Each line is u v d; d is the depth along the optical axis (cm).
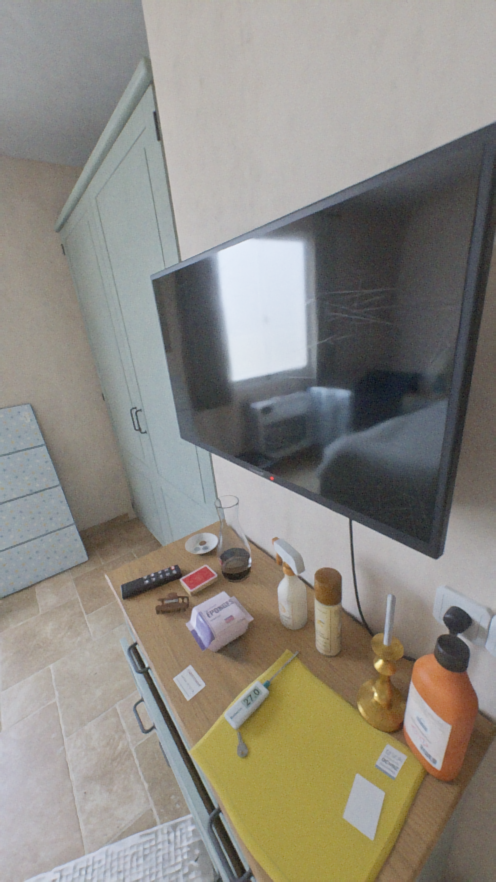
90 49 122.6
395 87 42.1
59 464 242.5
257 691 64.3
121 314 158.2
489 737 55.5
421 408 36.9
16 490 215.5
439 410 35.4
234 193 70.1
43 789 119.8
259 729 59.7
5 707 148.3
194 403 82.2
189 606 87.5
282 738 58.1
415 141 42.2
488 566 51.3
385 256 35.0
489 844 68.8
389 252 34.5
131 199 115.1
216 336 65.2
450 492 38.1
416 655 68.9
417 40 39.0
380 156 45.9
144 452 200.7
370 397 41.6
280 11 50.8
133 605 89.7
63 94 143.7
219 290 59.9
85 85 139.8
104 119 163.1
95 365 230.9
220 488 120.4
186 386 82.8
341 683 65.7
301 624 77.3
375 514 46.8
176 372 85.0
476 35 35.1
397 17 39.9
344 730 58.2
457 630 55.0
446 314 32.1
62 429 237.8
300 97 52.4
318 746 56.5
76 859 94.3
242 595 89.3
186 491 162.4
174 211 89.9
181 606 84.9
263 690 64.5
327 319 43.2
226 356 64.6
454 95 37.9
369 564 71.8
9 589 213.4
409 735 54.0
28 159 191.4
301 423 53.3
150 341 140.1
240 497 110.1
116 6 107.5
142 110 93.8
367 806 49.0
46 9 106.1
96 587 213.5
